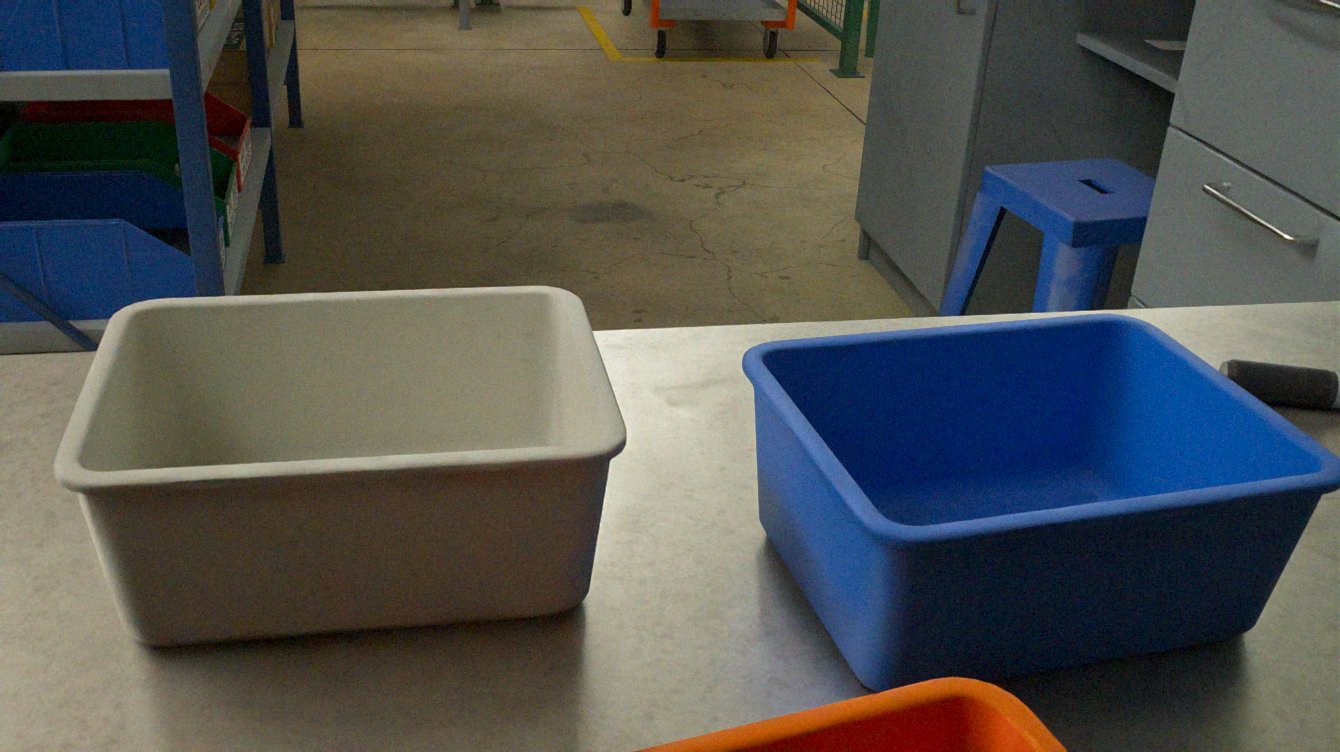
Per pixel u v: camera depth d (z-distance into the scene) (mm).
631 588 453
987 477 515
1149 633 423
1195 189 1709
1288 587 473
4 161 2090
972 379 496
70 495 485
